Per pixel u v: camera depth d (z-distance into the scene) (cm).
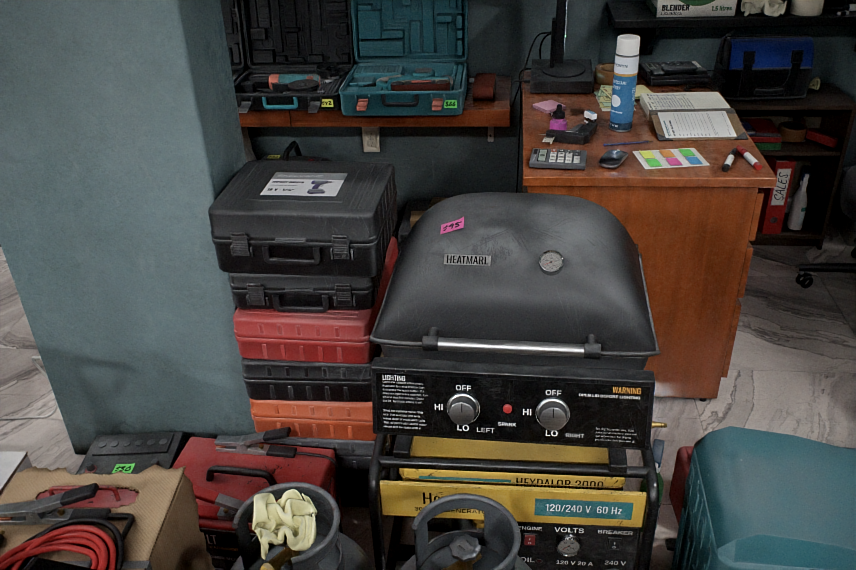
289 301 187.1
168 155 183.4
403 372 158.7
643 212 216.4
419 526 143.9
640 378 153.1
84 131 182.3
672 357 240.1
